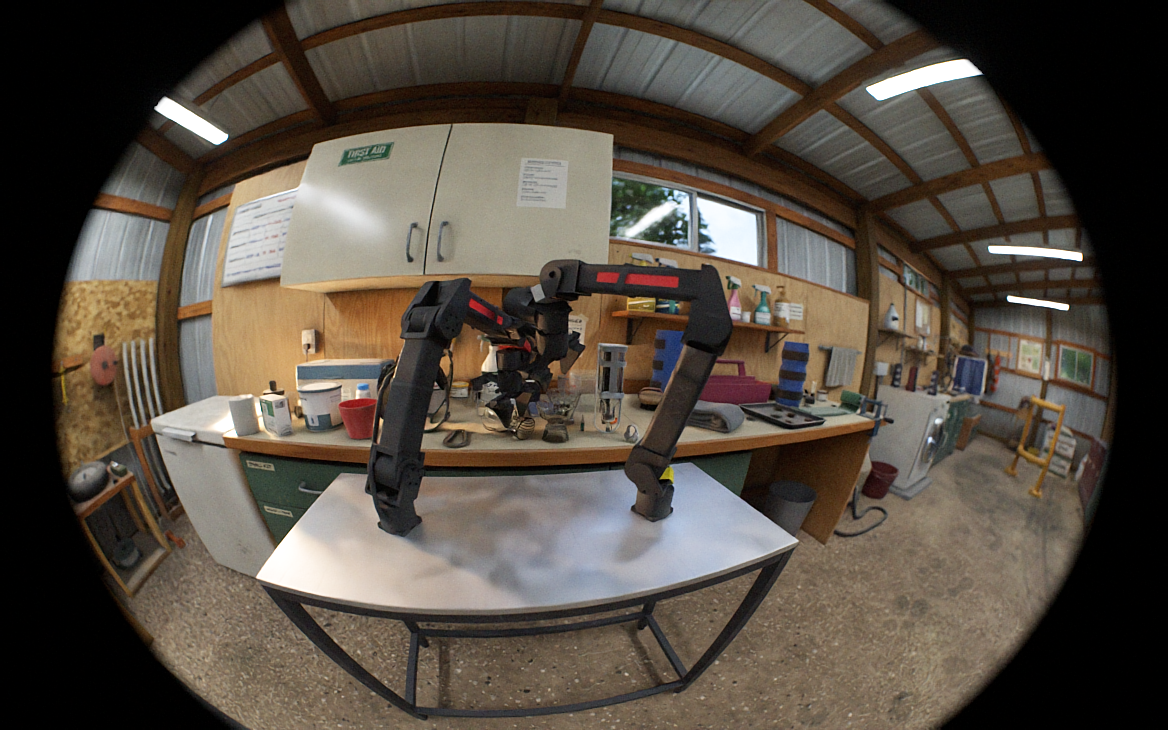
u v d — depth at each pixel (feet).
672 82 3.059
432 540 1.277
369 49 1.477
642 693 1.628
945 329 7.315
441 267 2.742
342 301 3.422
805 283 4.890
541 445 2.412
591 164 2.774
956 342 7.990
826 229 5.290
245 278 2.728
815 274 5.611
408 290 3.618
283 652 1.246
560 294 1.702
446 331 1.454
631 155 4.295
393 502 1.230
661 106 3.682
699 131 4.238
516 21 1.674
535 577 1.118
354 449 1.977
